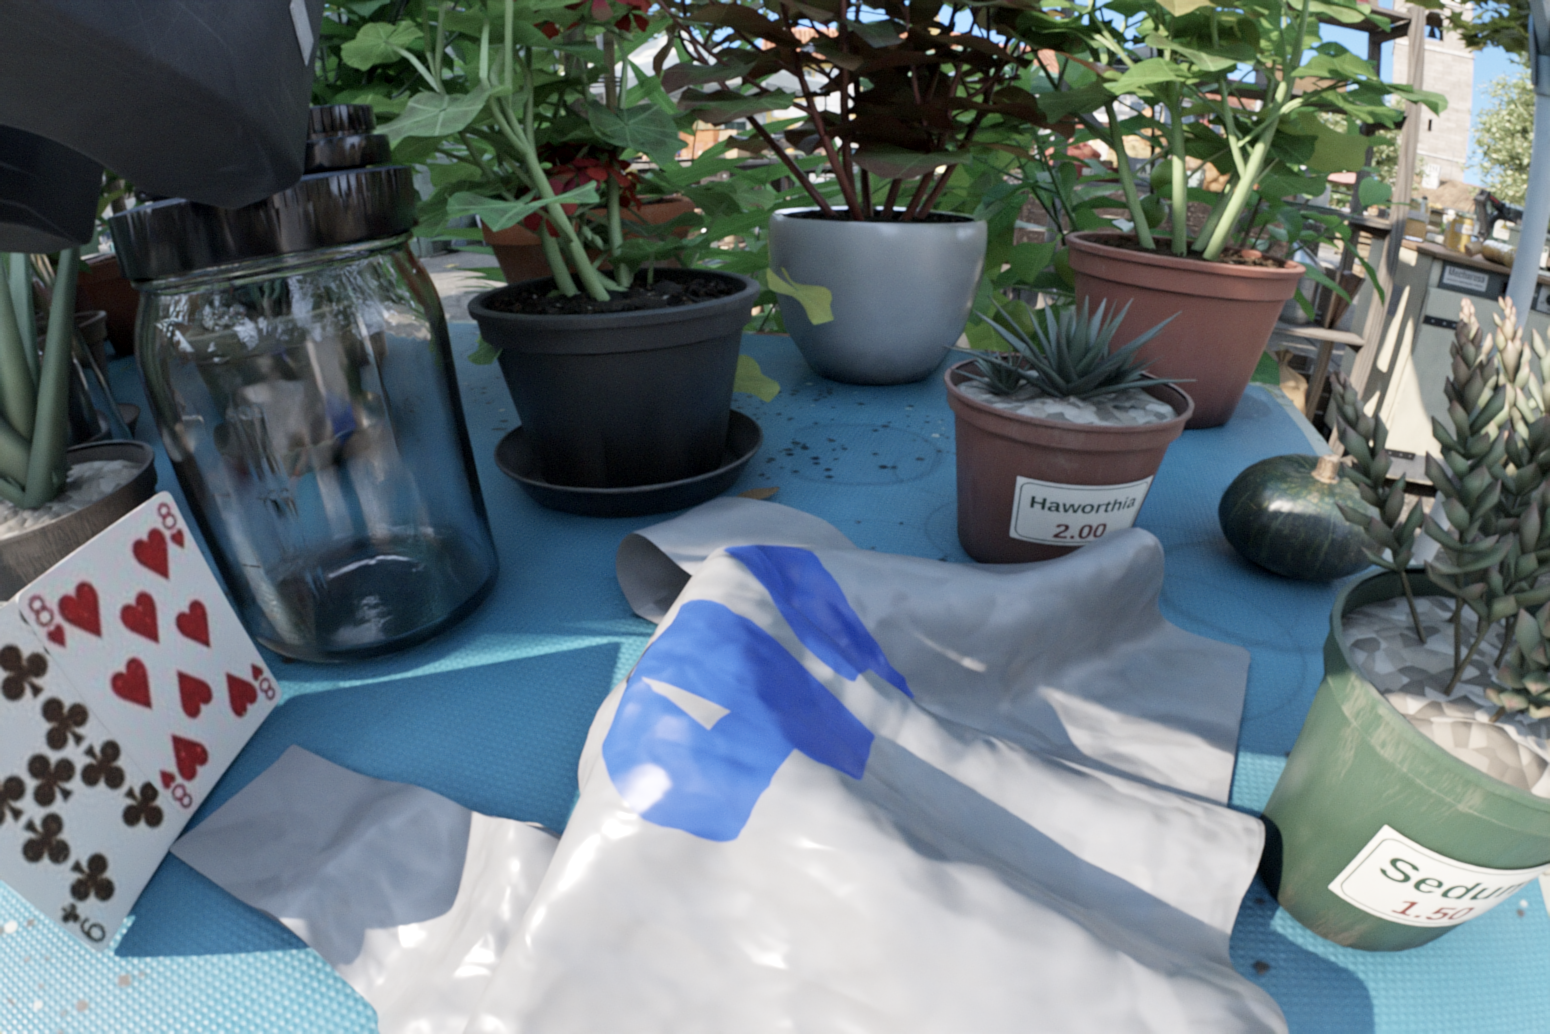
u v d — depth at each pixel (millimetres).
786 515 278
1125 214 3192
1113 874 147
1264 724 214
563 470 345
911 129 435
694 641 160
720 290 347
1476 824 101
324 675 245
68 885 133
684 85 366
